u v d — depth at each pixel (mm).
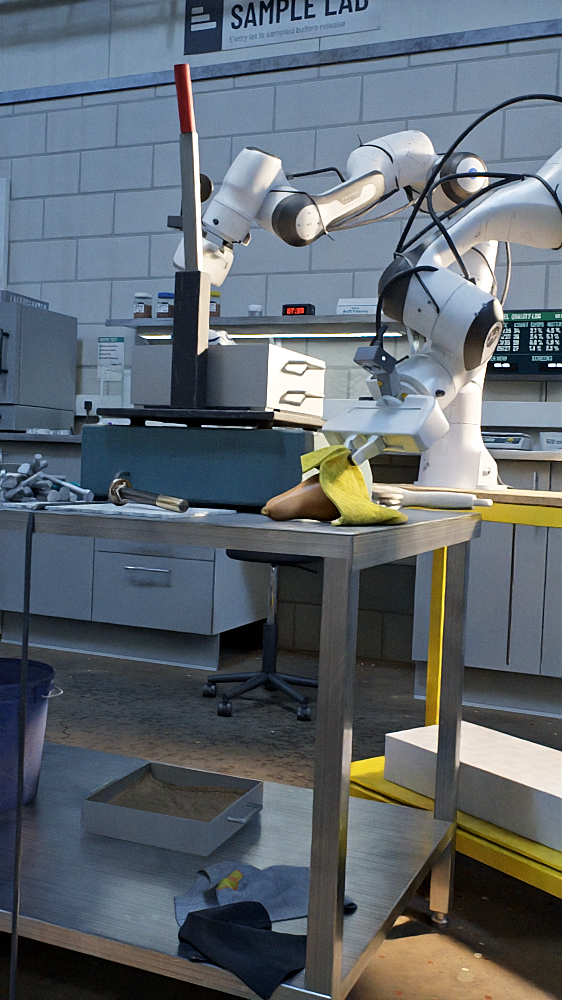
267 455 1426
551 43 3924
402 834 1707
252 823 1728
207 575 3816
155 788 1845
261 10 4405
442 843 1706
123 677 3701
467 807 1965
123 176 4702
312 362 1529
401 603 4201
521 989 1596
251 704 3374
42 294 4895
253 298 4448
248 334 4251
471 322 1322
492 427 4039
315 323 4119
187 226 1451
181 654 3941
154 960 1271
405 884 1504
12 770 1730
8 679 1913
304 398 1592
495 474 2222
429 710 2430
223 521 1235
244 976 1210
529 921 1837
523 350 3901
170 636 3959
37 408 4476
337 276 4290
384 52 4178
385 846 1650
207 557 3815
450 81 4083
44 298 4891
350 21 4244
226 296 4500
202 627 3829
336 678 1169
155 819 1604
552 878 1716
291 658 4193
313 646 4362
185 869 1524
